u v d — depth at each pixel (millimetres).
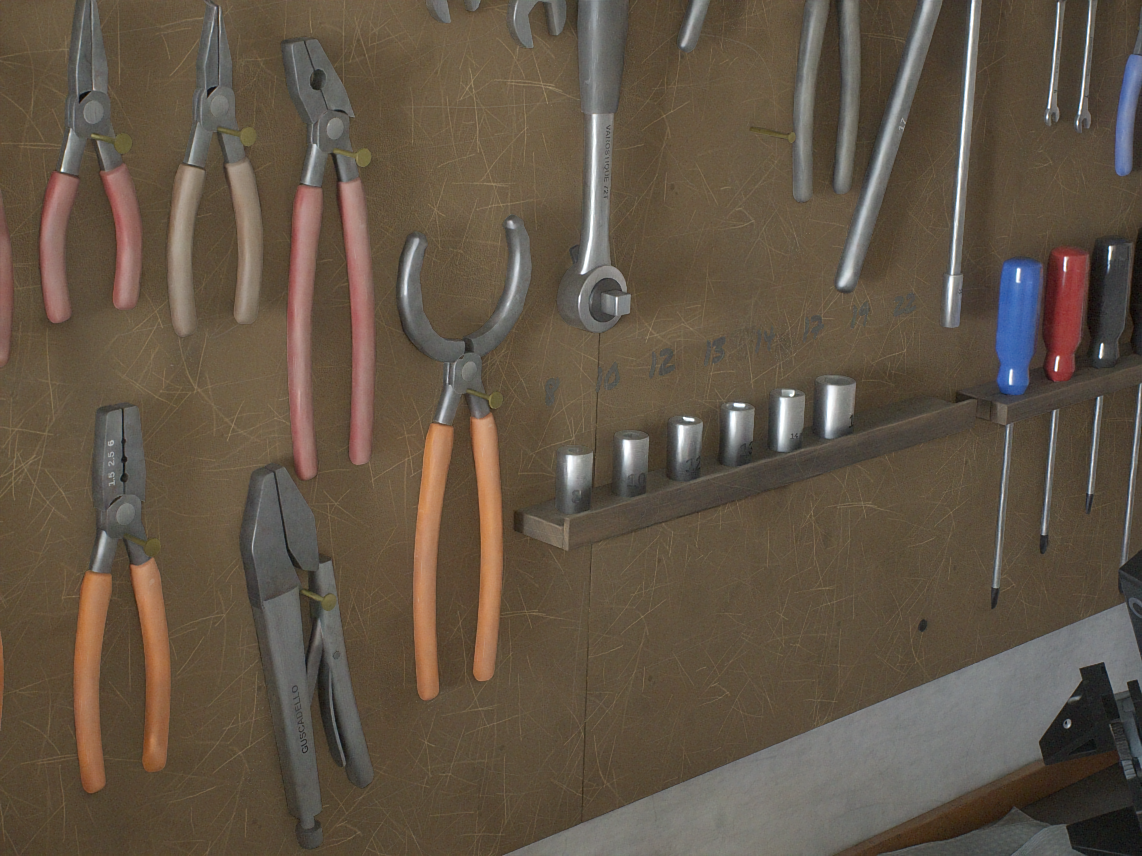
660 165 1632
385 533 1536
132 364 1376
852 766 1998
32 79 1292
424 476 1534
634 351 1655
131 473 1371
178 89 1356
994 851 2018
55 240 1303
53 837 1412
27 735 1383
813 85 1692
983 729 2117
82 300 1344
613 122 1561
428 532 1538
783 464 1710
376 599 1543
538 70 1538
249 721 1494
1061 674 2183
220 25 1346
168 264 1364
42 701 1385
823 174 1749
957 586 1976
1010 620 2040
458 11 1482
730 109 1667
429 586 1547
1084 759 2197
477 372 1536
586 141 1559
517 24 1499
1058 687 2185
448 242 1518
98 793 1427
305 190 1413
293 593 1467
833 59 1728
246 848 1515
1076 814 2138
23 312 1320
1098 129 1969
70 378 1350
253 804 1511
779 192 1720
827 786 1980
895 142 1763
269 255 1425
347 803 1566
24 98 1291
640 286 1645
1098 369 1986
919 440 1812
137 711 1433
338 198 1438
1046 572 2061
